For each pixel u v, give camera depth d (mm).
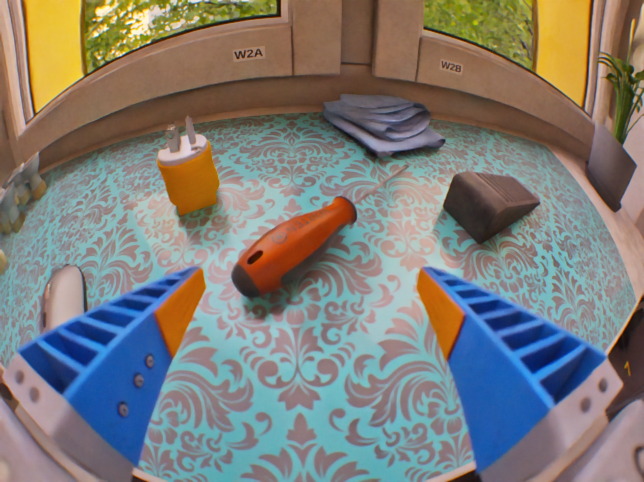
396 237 160
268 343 117
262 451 82
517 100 270
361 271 144
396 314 126
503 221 148
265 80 289
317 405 97
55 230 169
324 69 265
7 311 95
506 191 156
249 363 110
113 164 239
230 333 120
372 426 89
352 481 71
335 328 122
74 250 152
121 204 187
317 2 200
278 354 113
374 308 129
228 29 219
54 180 242
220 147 239
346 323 124
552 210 184
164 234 163
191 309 86
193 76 253
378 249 154
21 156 233
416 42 233
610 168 176
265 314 127
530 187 207
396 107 244
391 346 115
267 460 79
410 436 84
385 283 138
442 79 267
